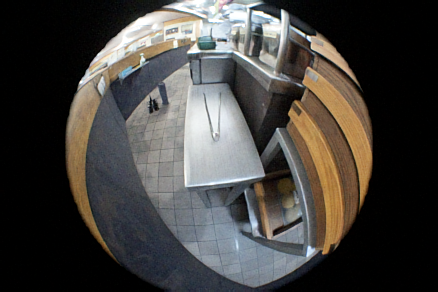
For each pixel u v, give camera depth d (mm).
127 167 752
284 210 537
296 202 507
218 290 162
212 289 163
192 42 3006
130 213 389
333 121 116
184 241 664
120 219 265
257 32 231
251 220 533
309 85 139
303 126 189
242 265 525
